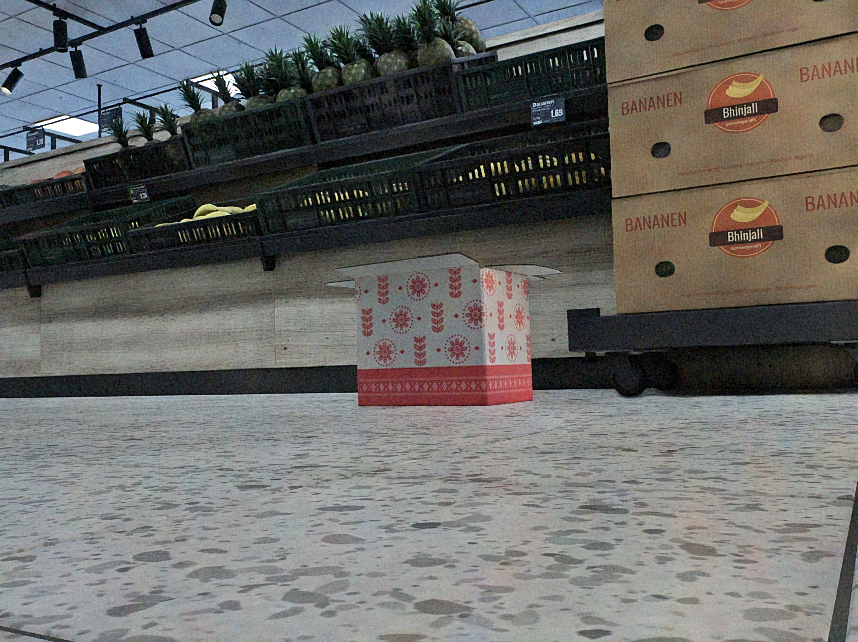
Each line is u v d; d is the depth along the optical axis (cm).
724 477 47.3
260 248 264.1
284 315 266.9
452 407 141.7
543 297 221.4
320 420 115.6
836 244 141.7
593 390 208.3
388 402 153.8
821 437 69.1
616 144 161.7
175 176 328.0
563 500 41.0
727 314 149.3
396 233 239.5
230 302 279.0
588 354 173.9
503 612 22.6
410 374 151.3
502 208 220.9
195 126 315.1
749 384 186.5
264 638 21.1
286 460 64.0
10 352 340.3
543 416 109.0
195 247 279.0
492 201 223.8
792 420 88.5
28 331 334.7
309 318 261.6
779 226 146.4
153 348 297.3
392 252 246.5
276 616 23.0
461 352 145.6
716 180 151.9
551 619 21.9
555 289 219.7
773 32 147.6
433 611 22.9
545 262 221.4
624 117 161.1
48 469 63.1
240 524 37.2
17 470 63.1
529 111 251.5
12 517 41.2
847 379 176.5
